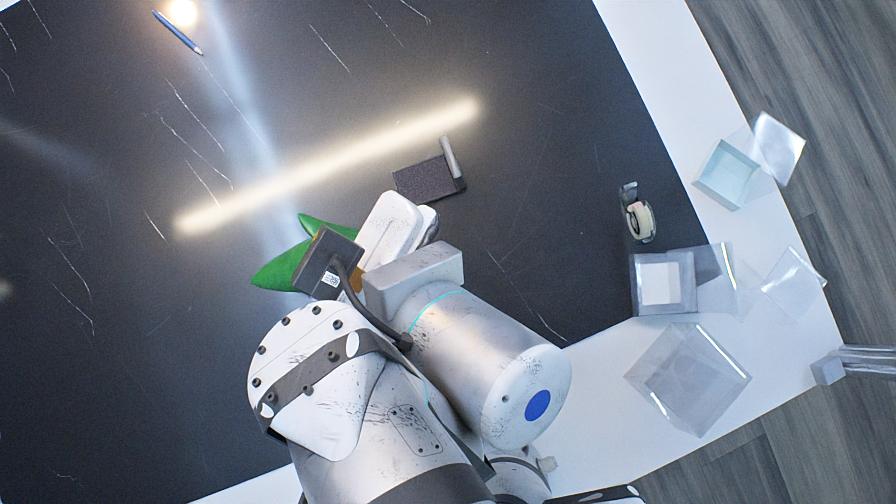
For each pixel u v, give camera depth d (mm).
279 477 929
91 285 953
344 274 540
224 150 985
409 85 1005
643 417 953
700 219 993
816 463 1727
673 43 1028
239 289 959
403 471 335
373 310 565
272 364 408
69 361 937
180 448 927
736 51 1875
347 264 597
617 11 1033
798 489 1717
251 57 1005
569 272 975
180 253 963
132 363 940
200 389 939
